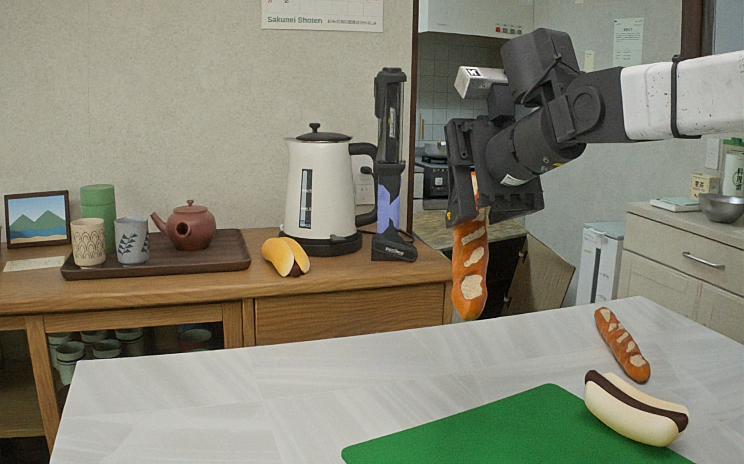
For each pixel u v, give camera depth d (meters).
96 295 0.913
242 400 0.725
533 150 0.546
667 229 1.919
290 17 1.322
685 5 2.225
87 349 1.216
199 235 1.143
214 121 1.321
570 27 3.026
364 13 1.377
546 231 3.388
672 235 1.897
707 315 1.746
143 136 1.274
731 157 1.889
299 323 1.053
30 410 1.040
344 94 1.408
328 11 1.348
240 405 0.712
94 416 0.656
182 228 1.109
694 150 2.275
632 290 2.107
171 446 0.614
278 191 1.405
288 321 1.046
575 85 0.487
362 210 1.486
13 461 1.266
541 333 0.955
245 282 1.004
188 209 1.153
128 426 0.644
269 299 1.026
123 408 0.681
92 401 0.689
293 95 1.368
